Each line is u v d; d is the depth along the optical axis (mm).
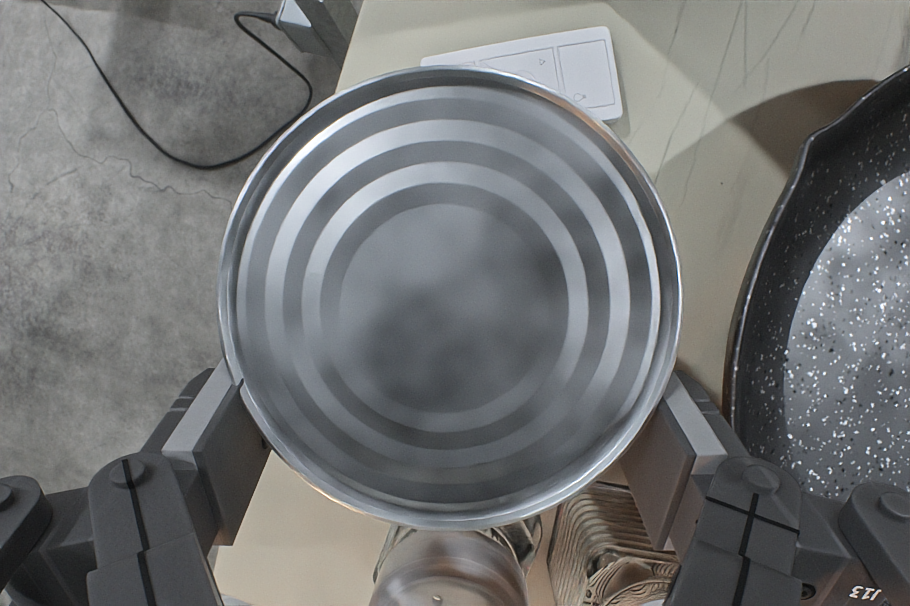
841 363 177
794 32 174
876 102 142
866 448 180
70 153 1280
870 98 138
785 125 180
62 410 1414
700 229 190
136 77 1230
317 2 563
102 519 68
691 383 104
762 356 173
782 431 180
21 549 67
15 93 1263
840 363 177
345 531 225
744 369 166
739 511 68
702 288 194
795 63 176
